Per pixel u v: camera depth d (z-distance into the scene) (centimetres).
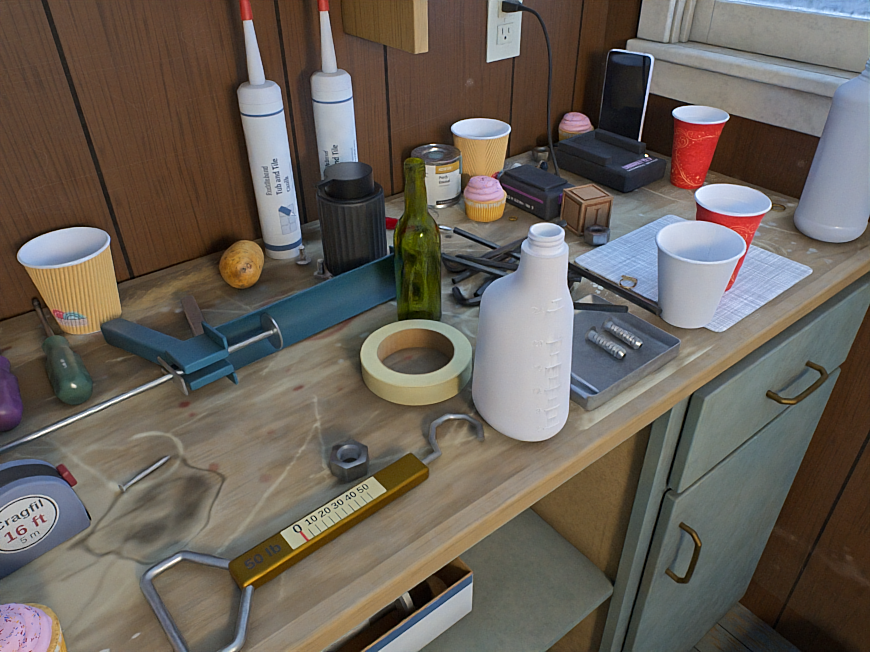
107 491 55.5
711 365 68.4
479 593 92.0
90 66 71.9
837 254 86.5
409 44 77.9
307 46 86.0
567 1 110.3
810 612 130.3
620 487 84.9
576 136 110.9
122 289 81.7
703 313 71.6
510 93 111.6
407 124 101.3
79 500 51.0
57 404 64.5
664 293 72.3
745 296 78.2
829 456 114.7
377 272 78.7
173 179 82.9
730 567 114.4
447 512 53.2
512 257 83.8
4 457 58.8
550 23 110.2
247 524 52.5
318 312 74.5
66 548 50.9
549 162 113.9
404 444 59.4
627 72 109.0
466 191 95.0
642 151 108.0
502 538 99.4
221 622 45.8
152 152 79.9
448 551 51.1
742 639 137.9
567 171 110.5
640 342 69.2
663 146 118.2
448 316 76.0
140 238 83.7
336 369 68.3
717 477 85.9
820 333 85.5
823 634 129.8
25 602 47.3
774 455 98.9
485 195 93.4
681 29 109.5
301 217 97.0
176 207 84.8
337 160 84.6
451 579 91.1
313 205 97.4
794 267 83.5
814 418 103.9
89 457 58.7
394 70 95.7
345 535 51.5
